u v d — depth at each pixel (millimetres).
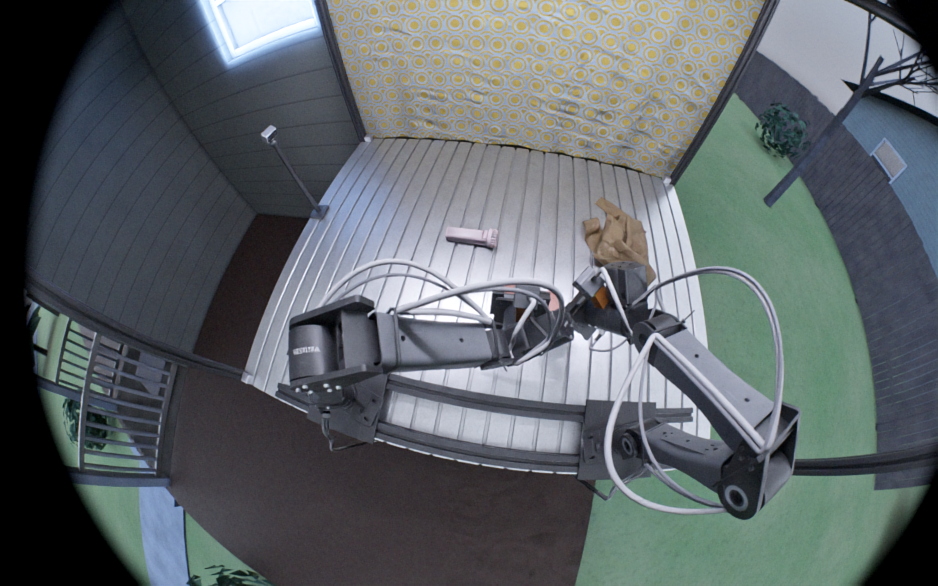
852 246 2349
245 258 1734
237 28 607
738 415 176
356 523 993
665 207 917
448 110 906
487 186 908
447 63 733
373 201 863
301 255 759
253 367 572
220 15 456
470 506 1116
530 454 507
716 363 265
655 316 403
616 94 748
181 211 1120
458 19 595
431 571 896
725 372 249
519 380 633
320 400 359
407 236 799
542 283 265
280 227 1892
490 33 628
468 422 570
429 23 607
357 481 1121
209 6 379
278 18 1336
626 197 923
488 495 1152
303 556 801
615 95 753
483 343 369
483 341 371
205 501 771
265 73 790
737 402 206
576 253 796
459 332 350
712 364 266
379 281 726
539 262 776
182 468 826
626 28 538
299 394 525
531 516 1097
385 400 580
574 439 557
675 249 826
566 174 958
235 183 1568
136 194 690
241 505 863
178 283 1167
